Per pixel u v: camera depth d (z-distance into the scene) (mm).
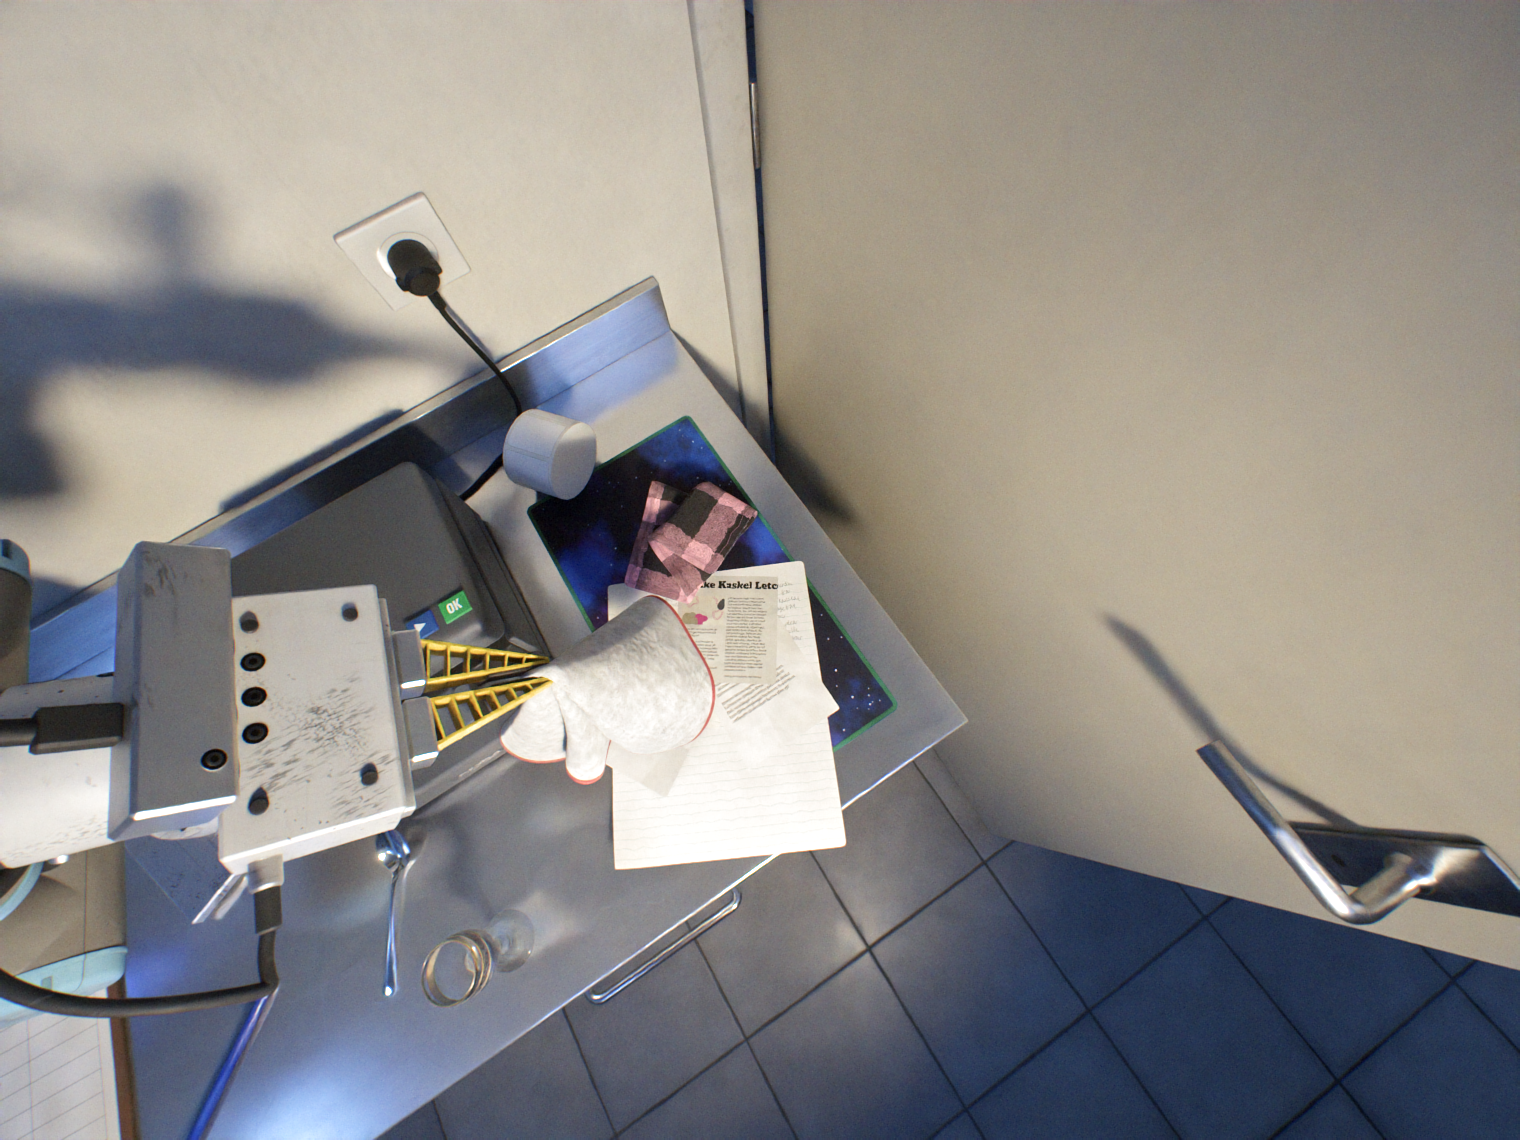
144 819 172
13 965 394
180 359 522
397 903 578
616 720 379
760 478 705
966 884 1278
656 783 593
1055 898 1254
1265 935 1199
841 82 490
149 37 371
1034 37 330
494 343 684
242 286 504
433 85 467
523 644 580
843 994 1229
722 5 521
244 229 474
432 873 584
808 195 625
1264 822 393
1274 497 343
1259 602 388
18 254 415
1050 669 684
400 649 294
